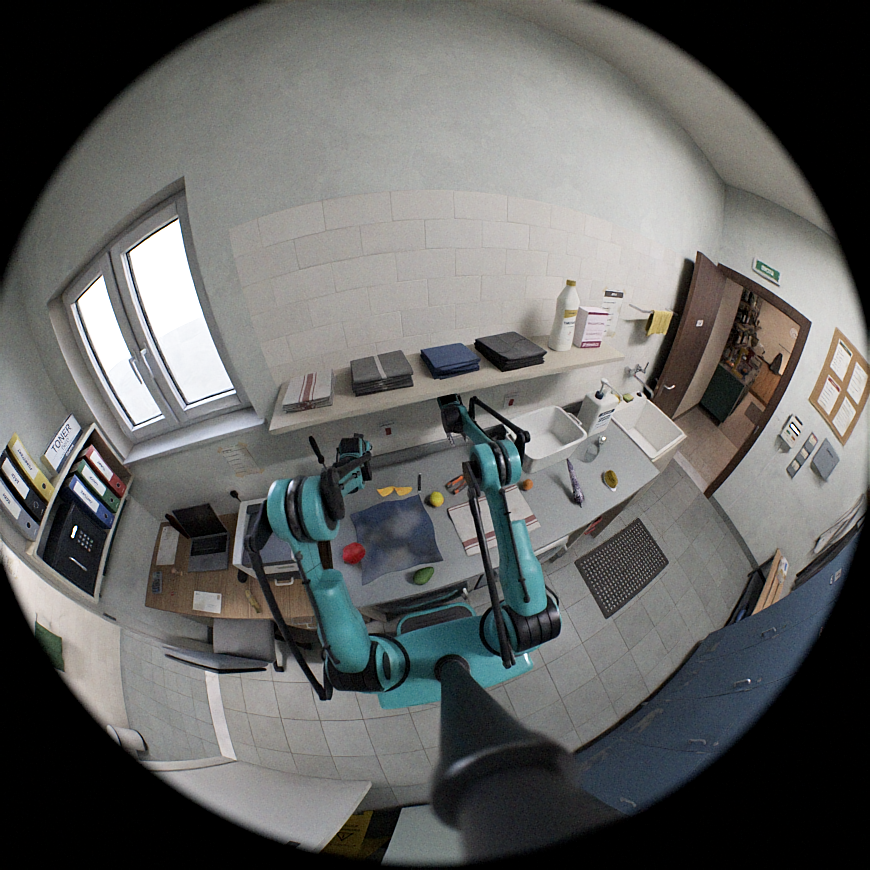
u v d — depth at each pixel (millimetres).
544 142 505
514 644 345
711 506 1552
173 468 887
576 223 748
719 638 467
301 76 202
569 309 823
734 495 1273
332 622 308
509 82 318
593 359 896
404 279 770
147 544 865
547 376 1242
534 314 988
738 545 1093
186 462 900
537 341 1013
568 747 480
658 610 1064
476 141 497
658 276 1003
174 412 843
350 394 771
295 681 953
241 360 752
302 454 1097
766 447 903
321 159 444
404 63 245
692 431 2406
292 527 299
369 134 427
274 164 404
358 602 770
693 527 1471
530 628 348
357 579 840
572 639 1125
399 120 411
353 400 746
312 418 693
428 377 819
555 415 1320
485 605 1422
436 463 1266
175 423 854
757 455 1012
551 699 823
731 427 2334
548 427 1371
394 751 622
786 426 634
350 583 826
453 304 875
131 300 470
